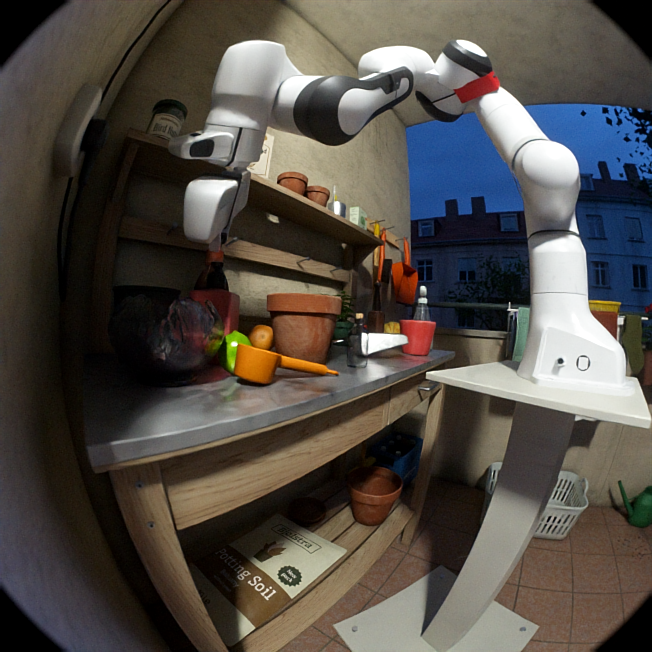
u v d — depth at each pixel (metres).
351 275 1.056
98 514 0.375
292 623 0.365
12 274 0.093
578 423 0.899
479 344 1.283
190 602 0.162
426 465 0.835
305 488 0.976
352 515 0.834
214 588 0.394
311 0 0.605
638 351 0.520
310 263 0.879
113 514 0.407
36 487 0.091
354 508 0.793
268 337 0.585
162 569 0.149
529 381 0.328
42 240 0.161
